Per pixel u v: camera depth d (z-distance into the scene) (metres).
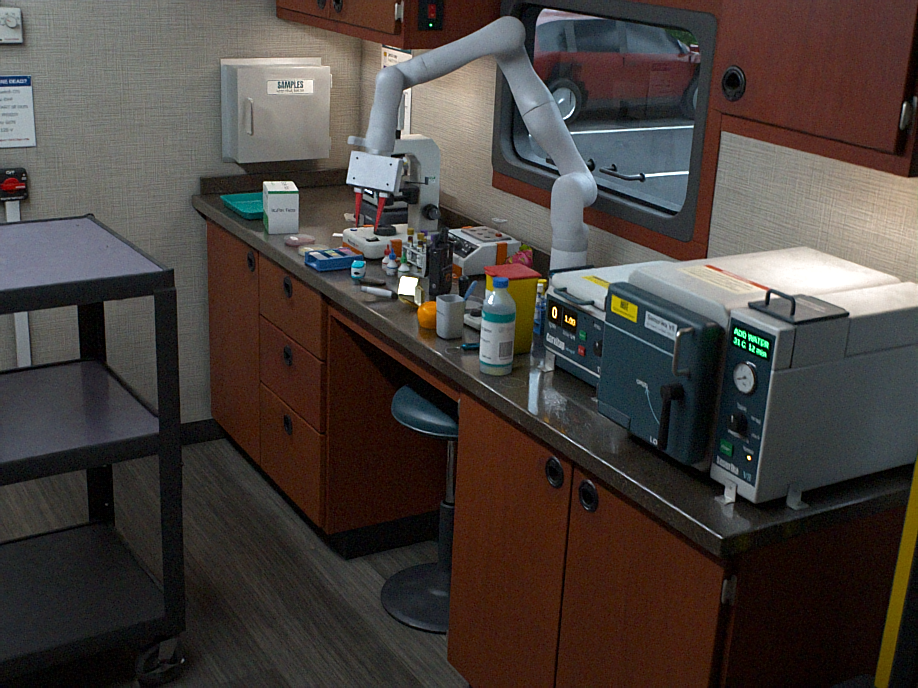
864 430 2.180
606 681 2.413
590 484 2.364
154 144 3.983
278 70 4.005
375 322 3.014
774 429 2.053
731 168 2.759
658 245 3.006
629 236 3.099
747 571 2.069
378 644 3.265
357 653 3.221
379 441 3.600
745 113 2.229
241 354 3.982
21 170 3.760
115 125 3.899
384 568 3.640
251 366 3.916
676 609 2.191
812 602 2.192
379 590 3.522
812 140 2.128
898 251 2.392
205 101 4.026
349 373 3.473
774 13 2.137
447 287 3.185
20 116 3.737
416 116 3.977
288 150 4.111
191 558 3.637
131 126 3.927
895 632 2.020
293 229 3.683
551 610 2.554
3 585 3.079
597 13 3.089
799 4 2.085
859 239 2.471
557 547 2.502
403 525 3.745
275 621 3.343
